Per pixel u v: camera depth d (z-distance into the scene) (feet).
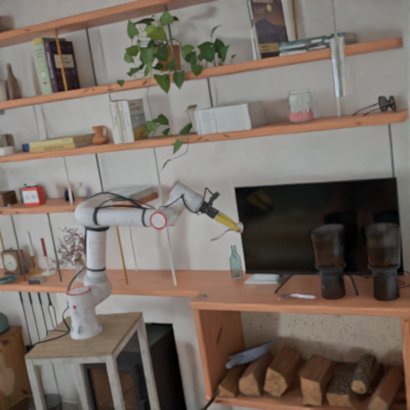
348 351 9.596
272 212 8.800
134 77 10.084
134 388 10.207
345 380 8.631
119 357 10.314
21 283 11.160
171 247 10.593
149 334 10.809
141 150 10.375
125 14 9.178
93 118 10.649
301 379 8.479
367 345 9.429
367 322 9.336
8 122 11.532
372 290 8.287
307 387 8.457
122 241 11.032
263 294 8.751
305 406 8.508
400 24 8.098
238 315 10.188
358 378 8.240
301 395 8.821
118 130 9.497
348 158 8.848
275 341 9.707
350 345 9.556
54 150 10.131
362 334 9.421
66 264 10.616
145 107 10.133
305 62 8.481
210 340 9.197
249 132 8.478
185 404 11.295
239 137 8.568
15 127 11.486
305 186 8.483
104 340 8.754
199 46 8.786
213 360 9.262
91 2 10.094
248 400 8.895
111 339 8.755
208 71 8.524
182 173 10.132
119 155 10.599
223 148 9.689
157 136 9.907
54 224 11.652
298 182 9.275
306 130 8.117
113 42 10.097
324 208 8.440
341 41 6.925
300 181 9.257
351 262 8.460
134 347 10.328
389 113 7.787
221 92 9.468
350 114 8.609
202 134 8.859
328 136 8.898
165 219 8.095
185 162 10.055
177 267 10.642
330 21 8.486
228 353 9.766
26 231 12.022
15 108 11.372
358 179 8.138
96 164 10.864
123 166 10.619
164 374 10.652
